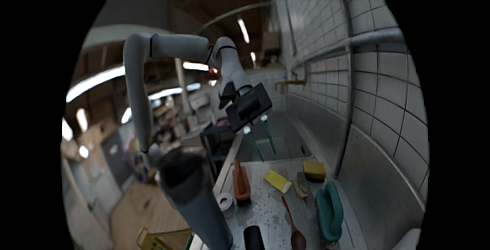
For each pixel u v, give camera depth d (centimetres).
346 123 23.0
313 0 17.4
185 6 90.7
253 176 46.9
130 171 267.0
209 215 16.8
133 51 9.8
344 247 15.2
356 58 12.4
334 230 16.0
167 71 258.0
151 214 143.2
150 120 27.7
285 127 119.1
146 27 41.4
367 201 14.0
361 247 11.6
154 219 45.3
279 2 53.9
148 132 28.5
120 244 75.6
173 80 355.6
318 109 44.5
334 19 13.5
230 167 55.9
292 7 37.8
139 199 183.5
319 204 24.0
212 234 18.2
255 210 33.9
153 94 238.4
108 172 149.7
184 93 135.7
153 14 43.6
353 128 20.4
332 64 25.6
